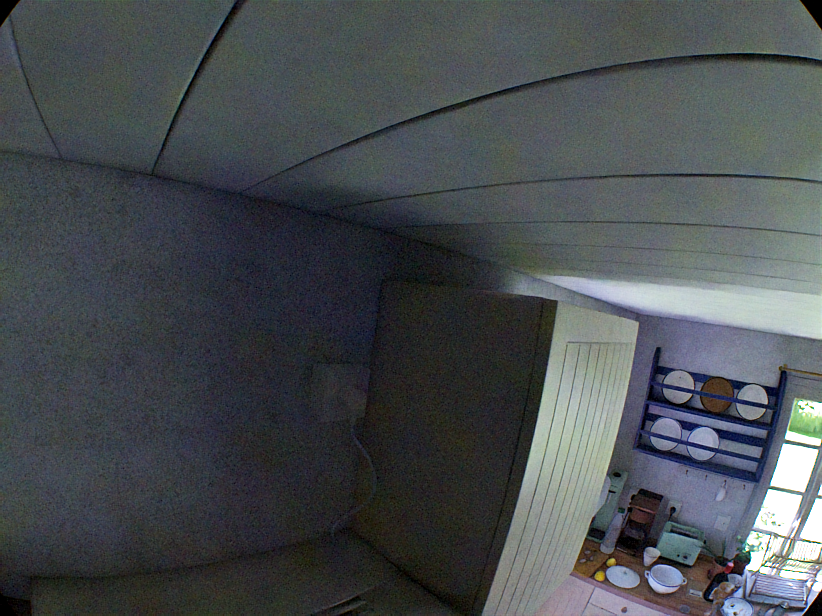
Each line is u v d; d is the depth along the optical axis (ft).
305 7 0.356
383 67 0.491
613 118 0.506
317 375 1.813
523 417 1.406
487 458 1.490
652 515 5.210
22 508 0.841
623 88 0.418
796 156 0.372
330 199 1.424
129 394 1.233
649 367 6.330
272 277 1.642
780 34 0.180
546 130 0.609
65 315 1.029
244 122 0.725
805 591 2.419
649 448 5.954
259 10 0.356
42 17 0.232
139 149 0.892
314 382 1.831
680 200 0.756
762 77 0.264
